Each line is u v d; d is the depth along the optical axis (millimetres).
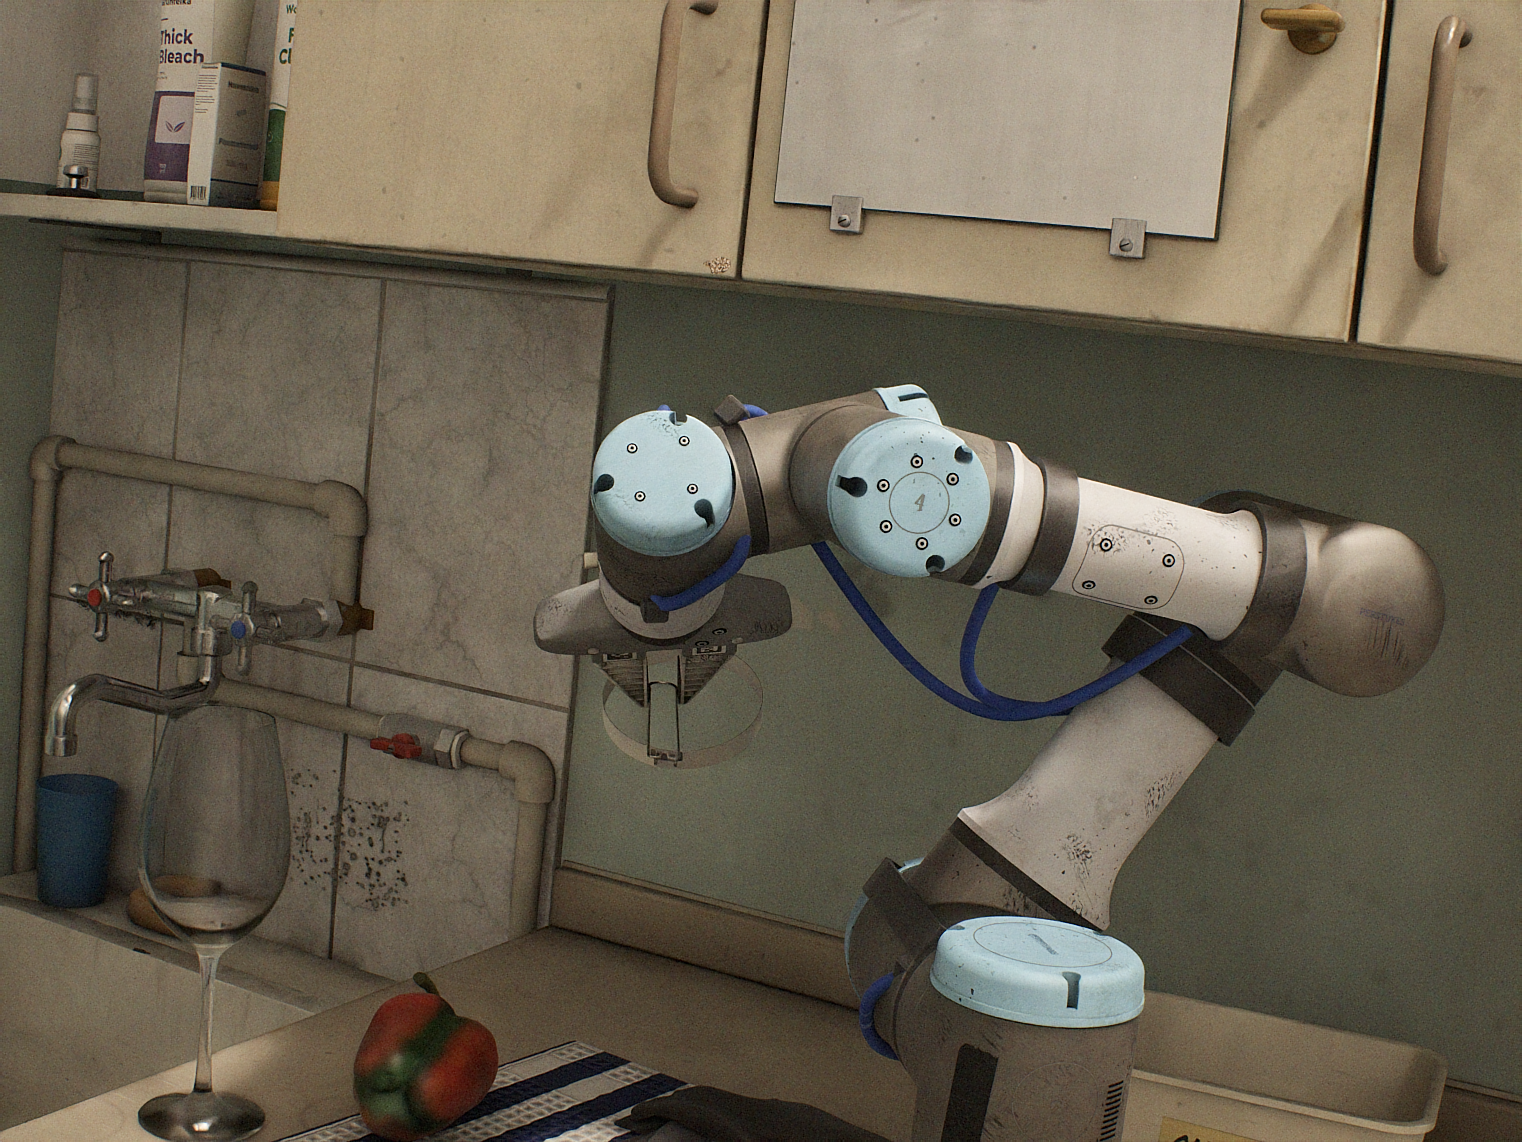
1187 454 1265
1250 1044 1170
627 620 990
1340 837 1232
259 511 1613
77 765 1728
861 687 1380
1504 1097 1184
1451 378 1185
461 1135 1095
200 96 1455
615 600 977
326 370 1573
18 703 1736
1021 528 818
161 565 1667
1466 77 815
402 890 1565
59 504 1721
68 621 1723
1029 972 807
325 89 1094
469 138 1050
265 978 1538
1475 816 1192
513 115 1036
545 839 1499
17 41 1623
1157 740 937
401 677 1555
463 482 1516
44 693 1732
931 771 1359
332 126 1093
